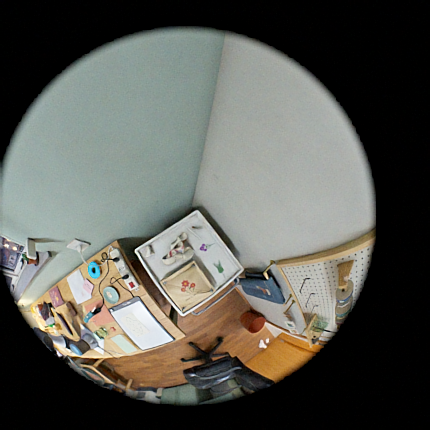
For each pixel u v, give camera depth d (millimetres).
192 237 596
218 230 793
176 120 271
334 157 76
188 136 354
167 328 424
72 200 247
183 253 505
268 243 420
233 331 915
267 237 412
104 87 88
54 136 91
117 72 71
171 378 470
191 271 488
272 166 253
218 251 574
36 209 143
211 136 377
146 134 262
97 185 286
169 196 628
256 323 832
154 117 228
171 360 694
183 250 511
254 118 202
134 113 188
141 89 139
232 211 547
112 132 195
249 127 235
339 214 107
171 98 197
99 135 178
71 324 293
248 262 647
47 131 67
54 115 56
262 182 316
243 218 500
